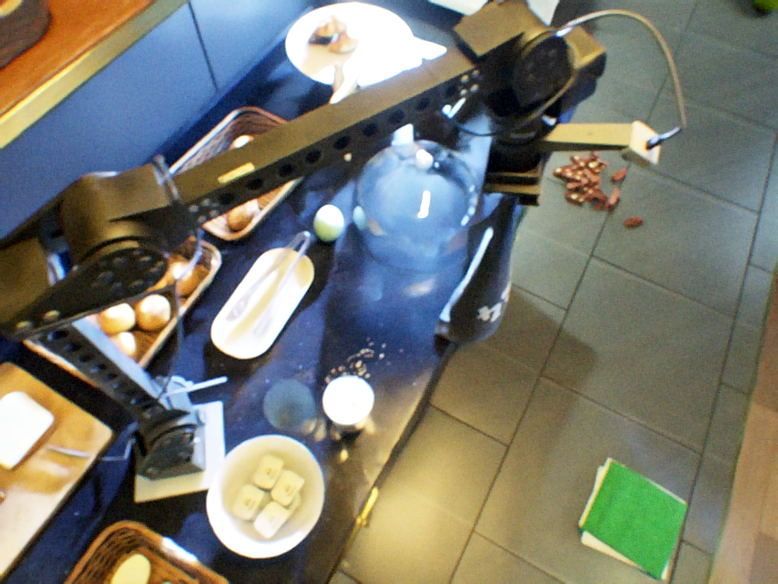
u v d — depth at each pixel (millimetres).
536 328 1976
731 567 1590
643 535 1605
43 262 406
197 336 956
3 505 791
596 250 2159
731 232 2222
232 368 928
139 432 770
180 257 1032
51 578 761
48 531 791
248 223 1061
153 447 698
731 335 1983
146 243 386
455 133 1224
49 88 540
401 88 437
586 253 2149
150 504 815
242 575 770
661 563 1567
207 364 930
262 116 1236
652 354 1935
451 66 444
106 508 810
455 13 2927
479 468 1721
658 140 512
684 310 2030
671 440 1781
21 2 506
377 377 926
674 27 2919
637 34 2876
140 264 391
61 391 899
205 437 852
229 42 1156
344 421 779
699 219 2252
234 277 1019
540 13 2564
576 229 2208
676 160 2419
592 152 2374
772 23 2969
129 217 384
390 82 441
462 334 955
